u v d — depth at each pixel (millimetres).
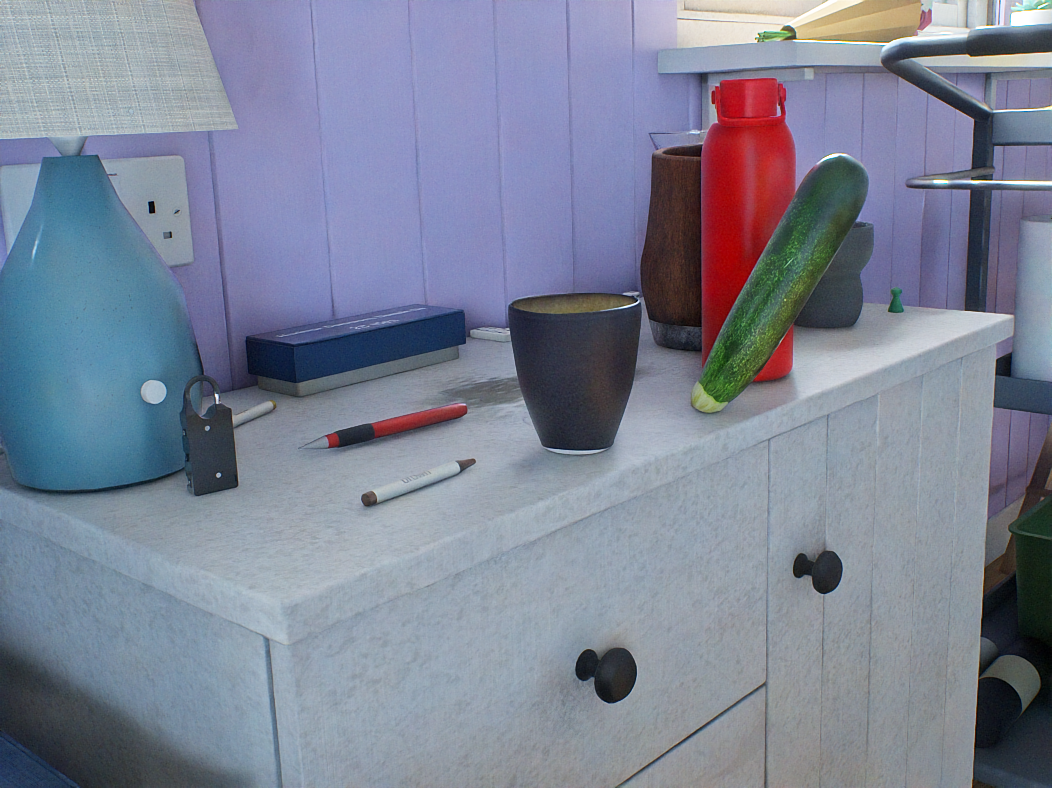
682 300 1043
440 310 1062
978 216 1559
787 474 903
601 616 747
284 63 989
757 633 900
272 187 996
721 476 833
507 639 682
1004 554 2311
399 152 1095
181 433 741
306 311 1038
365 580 578
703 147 920
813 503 940
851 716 1045
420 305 1094
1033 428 2477
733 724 890
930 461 1103
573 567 720
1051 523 1792
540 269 1261
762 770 934
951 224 2036
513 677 690
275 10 976
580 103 1274
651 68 1359
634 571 768
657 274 1055
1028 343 1596
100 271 699
